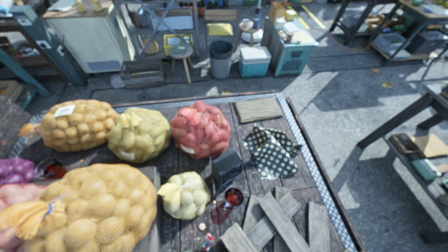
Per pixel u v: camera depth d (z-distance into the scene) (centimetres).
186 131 82.3
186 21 226.9
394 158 186.4
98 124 91.1
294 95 237.4
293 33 214.3
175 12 230.0
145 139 80.1
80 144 95.3
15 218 39.4
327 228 75.6
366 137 183.7
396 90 247.2
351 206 158.1
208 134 81.2
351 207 157.6
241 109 113.2
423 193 166.1
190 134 82.5
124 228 56.4
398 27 301.7
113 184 54.2
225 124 89.4
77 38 206.6
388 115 220.5
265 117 110.7
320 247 71.7
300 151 97.0
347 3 301.3
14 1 178.3
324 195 85.4
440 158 154.8
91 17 191.3
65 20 190.3
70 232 43.7
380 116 219.3
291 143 90.9
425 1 239.5
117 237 50.5
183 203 70.9
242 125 108.6
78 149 94.6
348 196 163.0
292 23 250.4
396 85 253.3
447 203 129.5
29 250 43.9
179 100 126.2
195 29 236.0
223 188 86.6
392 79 260.8
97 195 51.4
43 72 221.8
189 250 71.9
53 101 222.9
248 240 69.7
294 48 222.0
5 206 54.4
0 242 49.0
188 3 343.0
